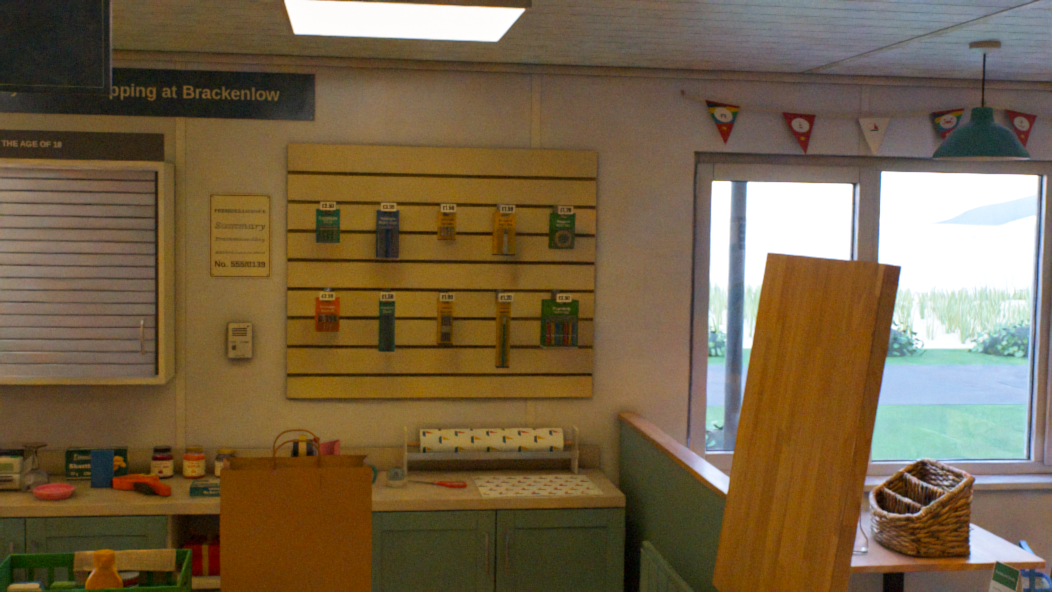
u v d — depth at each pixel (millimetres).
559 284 4465
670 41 3785
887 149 4626
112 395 4292
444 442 4340
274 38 3872
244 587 2681
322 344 4361
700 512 3512
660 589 3509
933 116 4619
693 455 3756
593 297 4486
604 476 4394
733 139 4540
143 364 4099
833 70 4456
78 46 2307
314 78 4312
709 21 3384
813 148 4586
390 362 4399
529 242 4440
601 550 4090
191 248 4295
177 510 3887
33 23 2294
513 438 4378
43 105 4192
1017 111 4668
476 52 4125
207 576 4012
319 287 4347
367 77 4340
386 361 4396
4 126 4182
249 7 3284
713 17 3315
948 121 4625
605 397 4539
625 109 4477
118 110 4227
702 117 4519
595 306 4510
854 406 2376
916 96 4628
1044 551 4828
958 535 4008
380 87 4349
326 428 4403
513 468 4492
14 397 4246
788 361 2749
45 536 3833
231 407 4351
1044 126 4708
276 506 2685
